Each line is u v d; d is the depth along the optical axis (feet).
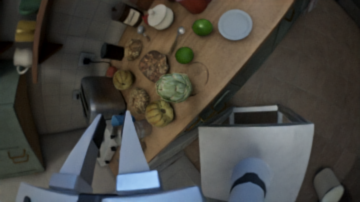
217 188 1.606
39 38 0.693
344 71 1.548
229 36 1.011
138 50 1.693
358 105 1.188
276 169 1.144
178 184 3.733
